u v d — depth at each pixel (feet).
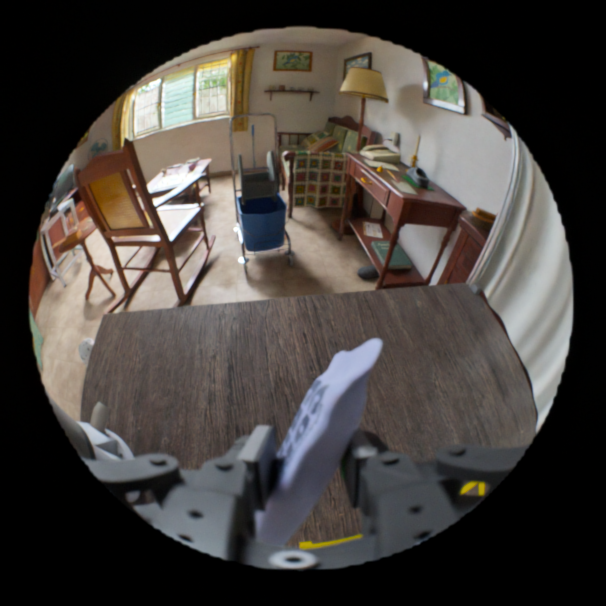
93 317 4.223
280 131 9.375
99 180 2.481
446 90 2.387
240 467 0.170
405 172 4.082
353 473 0.192
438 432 0.845
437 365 1.094
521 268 1.086
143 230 3.464
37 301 3.994
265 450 0.230
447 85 2.240
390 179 3.545
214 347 1.128
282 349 1.146
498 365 1.067
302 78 7.414
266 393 0.986
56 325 3.835
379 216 6.665
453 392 0.980
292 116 8.880
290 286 5.191
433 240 4.372
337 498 0.674
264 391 0.992
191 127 8.327
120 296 4.447
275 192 5.047
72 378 3.043
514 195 0.952
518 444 0.657
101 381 0.898
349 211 6.613
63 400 2.567
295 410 0.939
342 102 7.649
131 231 3.484
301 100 8.307
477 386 0.989
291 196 6.780
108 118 5.743
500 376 1.013
